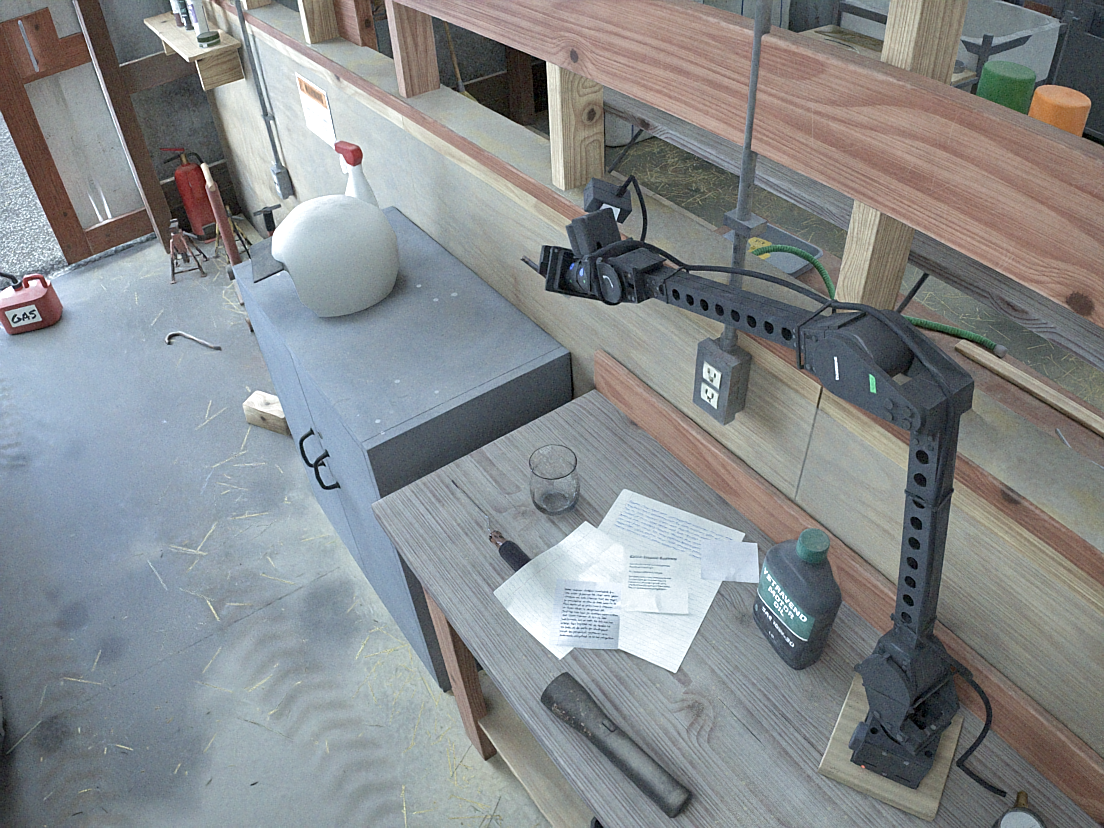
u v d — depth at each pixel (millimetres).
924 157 725
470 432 1542
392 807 1815
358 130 2063
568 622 1149
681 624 1138
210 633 2194
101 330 3351
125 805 1815
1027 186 649
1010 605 899
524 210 1498
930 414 675
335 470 1842
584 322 1493
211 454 2737
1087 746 861
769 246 1760
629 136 4330
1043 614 860
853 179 809
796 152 858
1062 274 655
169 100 3583
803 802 936
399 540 1279
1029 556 847
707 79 920
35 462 2748
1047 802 898
